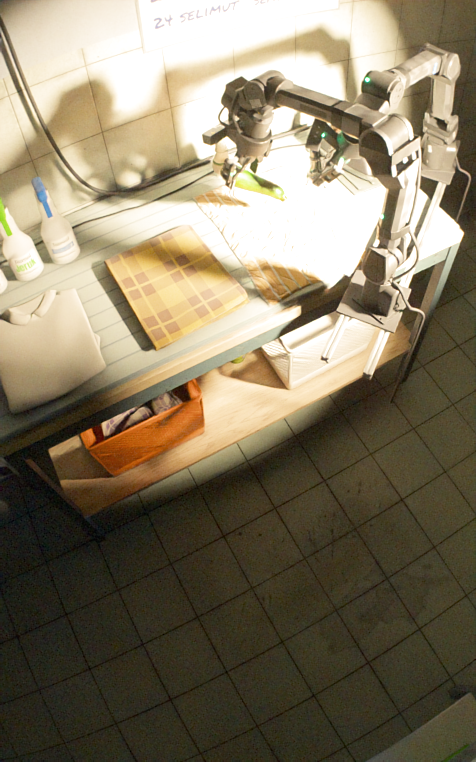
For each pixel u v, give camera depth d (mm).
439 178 1406
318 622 1574
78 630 1573
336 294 1272
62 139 1242
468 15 1493
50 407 1093
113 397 1135
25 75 1054
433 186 2202
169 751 1366
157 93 1276
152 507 1794
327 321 1864
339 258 1282
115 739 1383
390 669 1481
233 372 1772
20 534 1746
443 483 1797
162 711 1436
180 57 1222
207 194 1425
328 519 1751
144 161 1426
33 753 1336
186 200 1417
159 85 1259
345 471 1839
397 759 1153
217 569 1676
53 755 1339
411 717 1392
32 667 1501
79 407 1114
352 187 1417
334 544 1705
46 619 1590
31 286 1277
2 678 1474
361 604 1597
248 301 1216
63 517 1779
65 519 1775
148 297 1218
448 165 1416
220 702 1451
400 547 1688
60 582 1658
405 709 1409
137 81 1220
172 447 1618
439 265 1467
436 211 1370
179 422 1597
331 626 1565
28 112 1133
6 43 964
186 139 1438
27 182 1283
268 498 1799
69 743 1368
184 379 1234
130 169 1424
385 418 1940
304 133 1572
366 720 1399
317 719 1411
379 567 1657
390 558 1670
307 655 1521
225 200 1409
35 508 1797
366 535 1716
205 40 1214
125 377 1127
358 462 1854
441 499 1766
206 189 1439
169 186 1453
